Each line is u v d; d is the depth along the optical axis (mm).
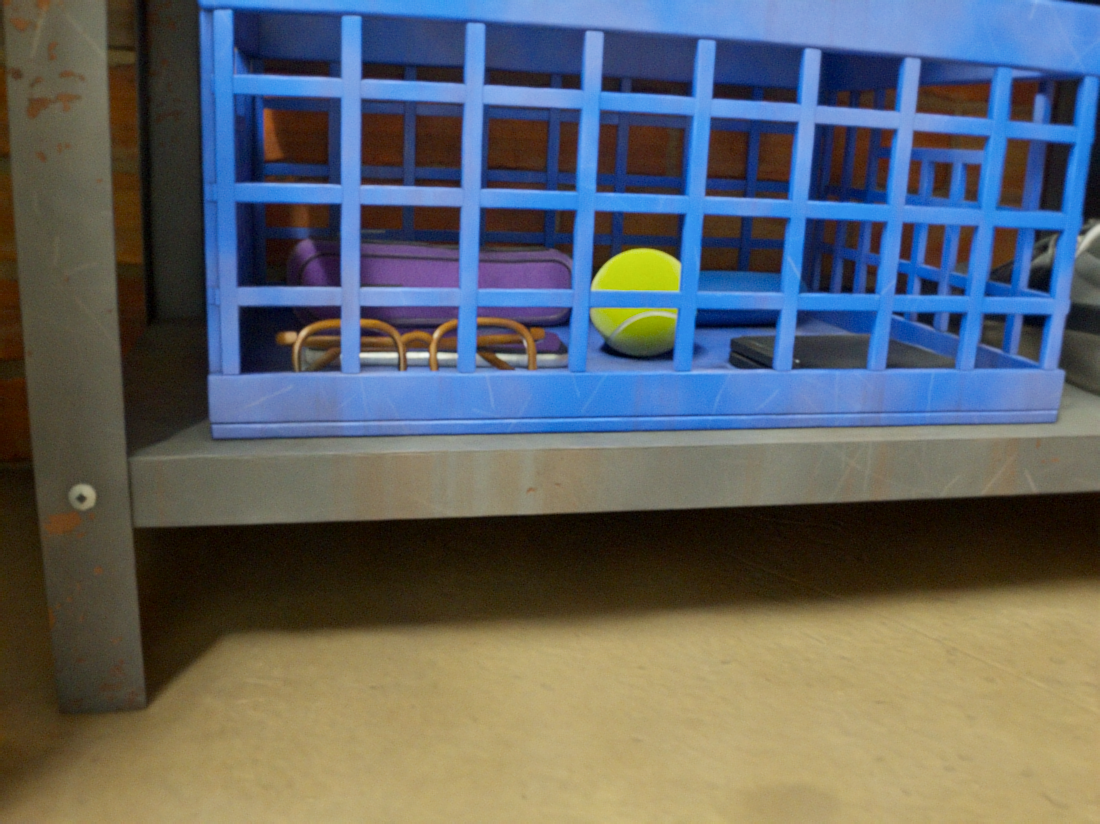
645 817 407
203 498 448
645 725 474
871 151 739
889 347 623
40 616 546
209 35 425
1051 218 531
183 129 732
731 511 761
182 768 423
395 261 685
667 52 759
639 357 648
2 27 697
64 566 439
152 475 440
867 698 505
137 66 682
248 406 464
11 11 379
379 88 441
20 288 406
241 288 451
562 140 806
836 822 408
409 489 468
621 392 502
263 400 465
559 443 485
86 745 434
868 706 497
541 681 509
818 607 606
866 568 666
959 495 535
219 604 574
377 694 490
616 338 628
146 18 707
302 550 654
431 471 468
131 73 725
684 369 506
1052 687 520
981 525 753
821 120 489
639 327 617
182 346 660
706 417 516
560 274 722
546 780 429
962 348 540
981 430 543
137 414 501
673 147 827
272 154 761
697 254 492
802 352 594
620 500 492
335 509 462
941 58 494
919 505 792
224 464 446
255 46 639
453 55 727
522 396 491
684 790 426
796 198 496
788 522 743
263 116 715
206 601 576
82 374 420
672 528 722
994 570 670
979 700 506
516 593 607
